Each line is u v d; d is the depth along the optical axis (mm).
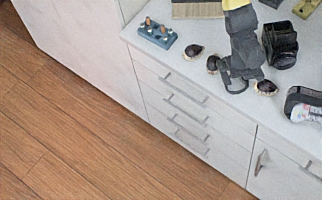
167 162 2282
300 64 1475
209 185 2206
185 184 2221
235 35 1260
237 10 1233
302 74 1457
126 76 1974
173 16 1599
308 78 1449
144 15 1630
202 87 1483
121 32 1606
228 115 1584
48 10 1979
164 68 1636
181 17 1597
